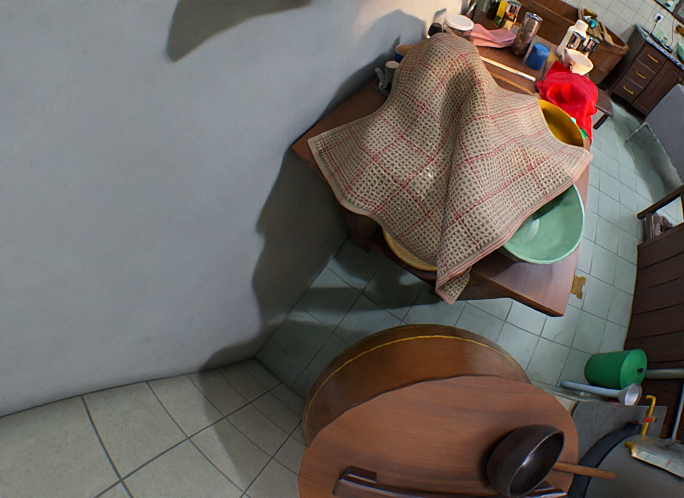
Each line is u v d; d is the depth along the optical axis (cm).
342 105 44.2
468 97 34.9
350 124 41.2
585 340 76.2
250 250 38.4
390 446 14.9
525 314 85.3
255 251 40.1
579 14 180.7
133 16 9.0
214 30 17.8
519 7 68.5
